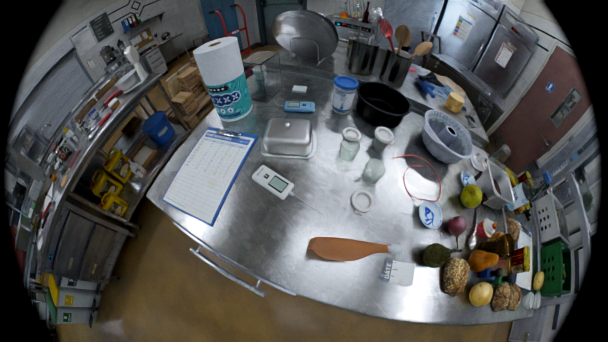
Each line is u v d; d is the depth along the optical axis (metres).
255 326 0.863
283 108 0.615
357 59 0.619
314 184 0.458
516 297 0.188
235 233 0.389
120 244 0.884
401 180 0.466
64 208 0.373
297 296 0.987
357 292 0.322
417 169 0.487
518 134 0.990
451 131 0.475
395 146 0.532
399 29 0.401
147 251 1.050
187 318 0.828
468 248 0.348
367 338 0.808
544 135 0.560
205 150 0.510
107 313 0.619
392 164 0.494
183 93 1.594
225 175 0.463
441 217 0.385
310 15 0.463
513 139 1.084
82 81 1.155
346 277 0.341
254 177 0.446
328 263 0.358
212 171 0.470
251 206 0.425
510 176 0.384
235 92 0.490
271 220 0.408
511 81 0.938
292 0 2.123
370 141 0.539
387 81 0.637
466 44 1.068
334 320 0.896
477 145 0.579
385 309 0.296
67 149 0.475
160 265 1.009
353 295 0.319
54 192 0.353
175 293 0.915
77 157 0.498
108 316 0.606
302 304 0.958
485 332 0.579
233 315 0.892
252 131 0.555
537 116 0.637
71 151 0.519
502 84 1.076
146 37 2.106
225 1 1.861
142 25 1.812
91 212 0.620
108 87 0.809
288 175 0.471
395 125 0.556
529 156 0.805
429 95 0.651
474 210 0.408
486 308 0.234
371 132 0.560
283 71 0.765
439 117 0.528
